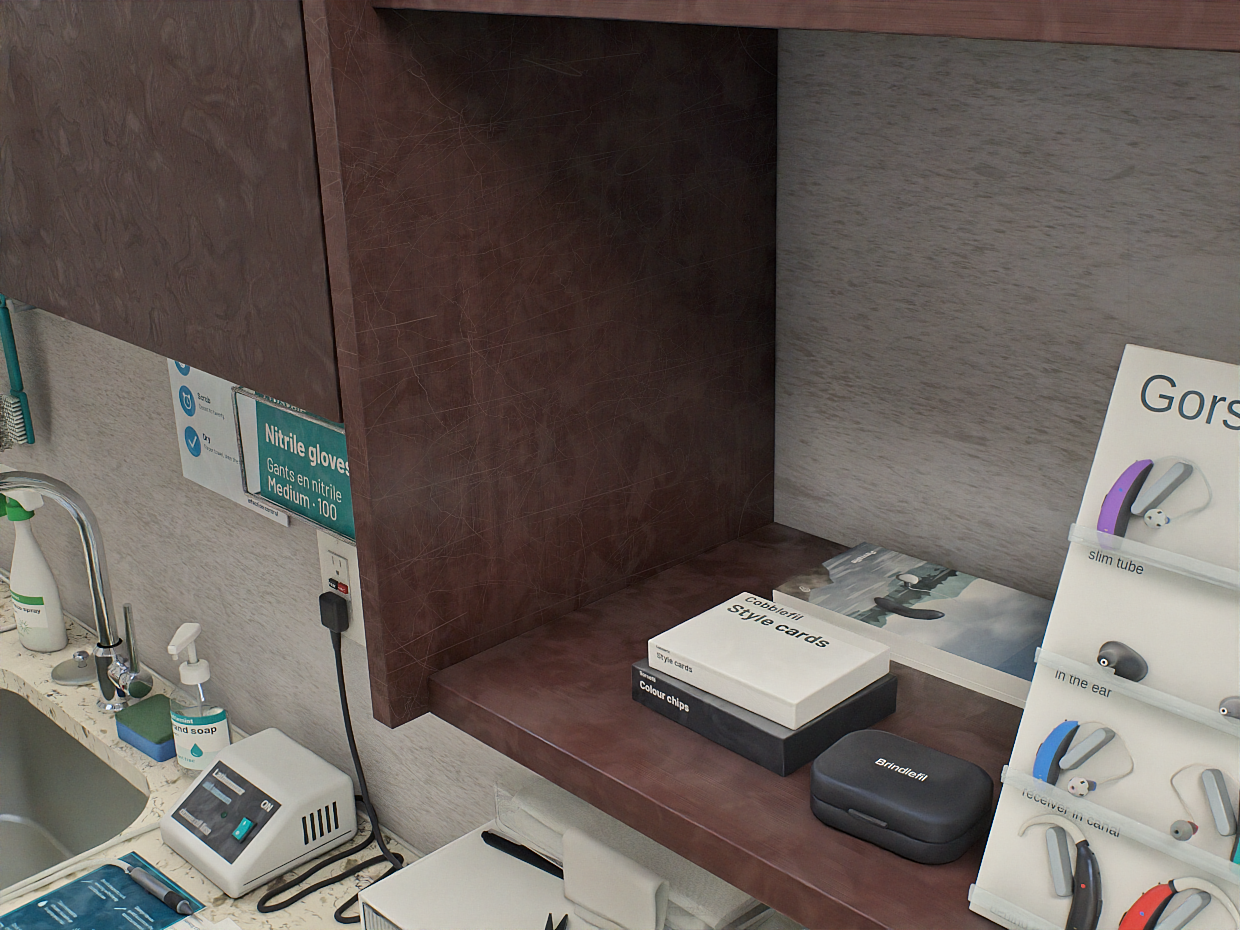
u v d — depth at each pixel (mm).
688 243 922
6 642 2019
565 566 913
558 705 819
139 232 908
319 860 1540
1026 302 860
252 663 1714
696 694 782
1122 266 811
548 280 849
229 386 1569
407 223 772
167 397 1691
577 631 901
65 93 931
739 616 829
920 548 964
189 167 843
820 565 935
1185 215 778
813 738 755
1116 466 620
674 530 976
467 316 814
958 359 904
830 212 944
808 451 1011
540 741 789
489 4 664
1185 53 755
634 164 874
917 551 966
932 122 873
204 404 1620
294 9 728
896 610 874
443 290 799
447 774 1466
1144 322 810
